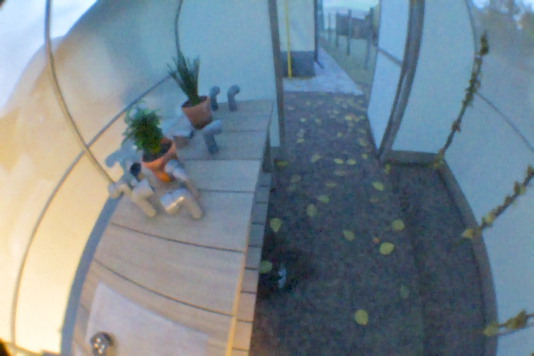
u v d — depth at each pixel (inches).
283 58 122.96
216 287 14.19
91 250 18.32
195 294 13.65
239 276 15.01
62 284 10.48
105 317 10.12
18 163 6.08
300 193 55.59
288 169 62.99
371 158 63.28
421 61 32.59
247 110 36.21
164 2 23.40
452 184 45.64
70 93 13.46
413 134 50.47
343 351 24.50
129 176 29.73
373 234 43.40
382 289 32.90
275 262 41.70
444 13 19.23
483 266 23.40
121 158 27.38
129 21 18.11
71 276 12.76
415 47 29.82
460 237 32.55
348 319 29.75
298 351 26.13
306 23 100.18
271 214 51.43
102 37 14.68
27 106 6.19
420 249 36.04
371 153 65.16
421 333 21.66
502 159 21.68
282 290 36.69
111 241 17.28
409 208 45.00
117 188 18.11
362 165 61.23
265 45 38.14
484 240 26.42
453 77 31.74
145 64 28.46
